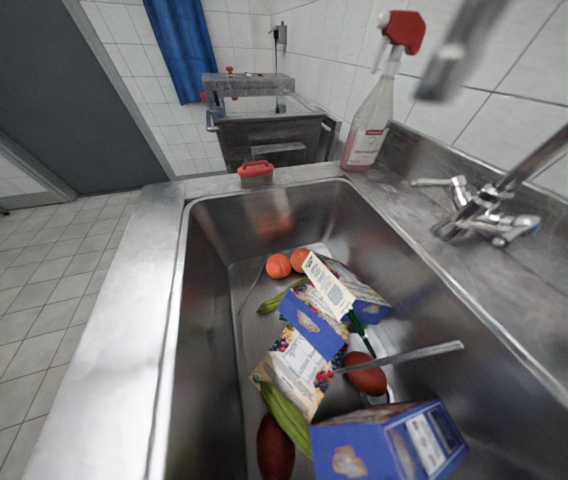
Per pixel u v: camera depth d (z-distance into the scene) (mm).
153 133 1441
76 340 918
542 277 263
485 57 289
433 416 246
